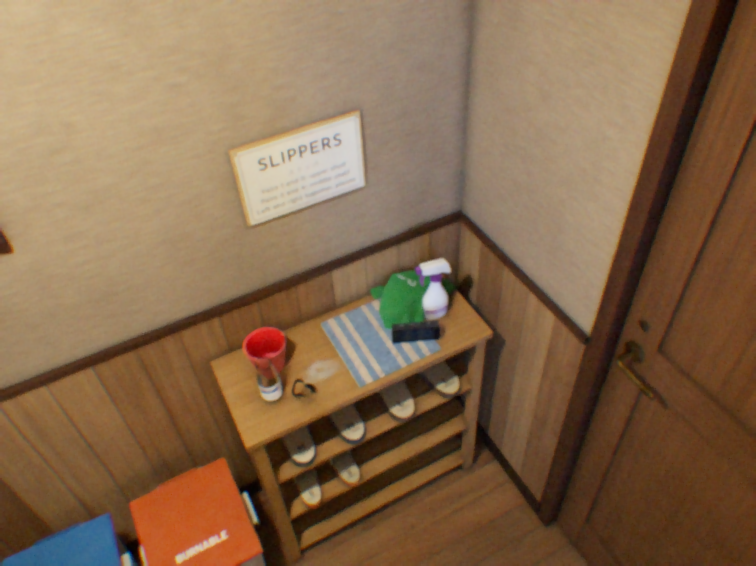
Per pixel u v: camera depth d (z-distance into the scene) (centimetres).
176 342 162.8
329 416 185.0
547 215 147.0
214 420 190.0
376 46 137.7
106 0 107.4
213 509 176.8
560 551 208.0
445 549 210.1
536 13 125.1
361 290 185.1
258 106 133.1
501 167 157.1
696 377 128.6
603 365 151.4
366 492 217.3
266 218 151.4
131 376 162.8
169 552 169.0
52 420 159.3
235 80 127.1
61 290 138.1
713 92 99.8
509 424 209.2
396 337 171.5
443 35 144.2
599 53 114.1
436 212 180.6
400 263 185.9
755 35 90.5
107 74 114.9
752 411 118.6
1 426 152.7
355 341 174.7
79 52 110.4
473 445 219.5
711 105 100.9
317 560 209.5
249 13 120.2
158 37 115.1
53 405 156.4
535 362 177.1
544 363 172.7
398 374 166.7
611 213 126.9
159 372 166.6
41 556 170.0
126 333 154.1
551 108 131.6
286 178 146.9
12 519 174.8
